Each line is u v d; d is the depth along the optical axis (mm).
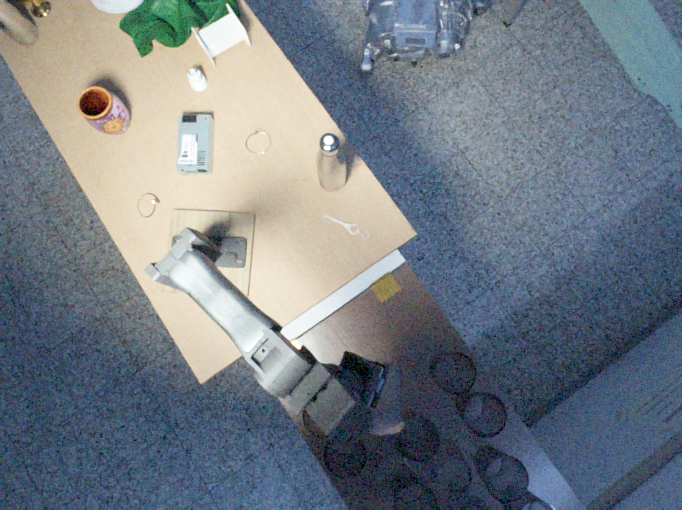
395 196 2013
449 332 1017
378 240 1079
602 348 1879
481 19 2178
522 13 2182
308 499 1781
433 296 1927
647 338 1789
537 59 2134
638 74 2106
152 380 1873
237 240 1057
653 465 1104
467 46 2151
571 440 1472
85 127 1143
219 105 1150
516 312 1911
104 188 1111
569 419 1604
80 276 1960
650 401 1386
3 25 1098
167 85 1163
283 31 2177
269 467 1805
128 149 1130
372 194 1101
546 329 1896
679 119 2068
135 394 1863
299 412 554
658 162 2031
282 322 1045
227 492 1789
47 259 1975
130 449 1823
